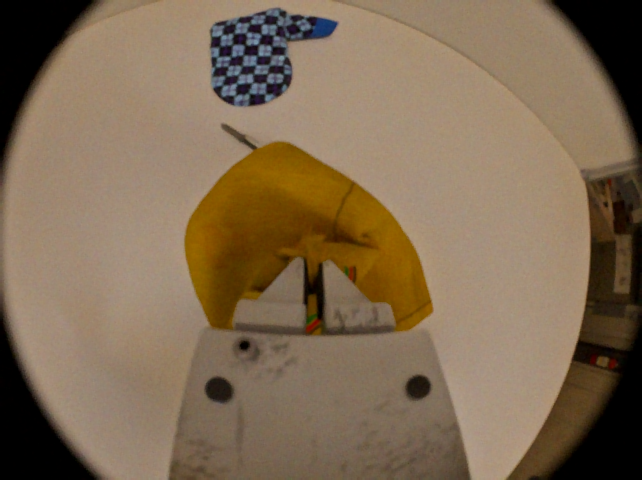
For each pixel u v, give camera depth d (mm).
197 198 182
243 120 194
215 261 160
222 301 166
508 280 245
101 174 160
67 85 135
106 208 161
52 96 125
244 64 188
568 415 1036
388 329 65
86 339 143
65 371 123
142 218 171
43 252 131
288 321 64
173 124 180
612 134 165
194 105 185
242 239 171
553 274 280
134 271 166
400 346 51
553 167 306
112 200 163
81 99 147
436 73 246
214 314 162
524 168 272
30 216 123
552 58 152
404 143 223
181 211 179
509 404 248
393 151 220
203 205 151
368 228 147
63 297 138
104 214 160
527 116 297
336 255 108
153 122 175
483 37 208
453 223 229
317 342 51
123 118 166
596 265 1018
